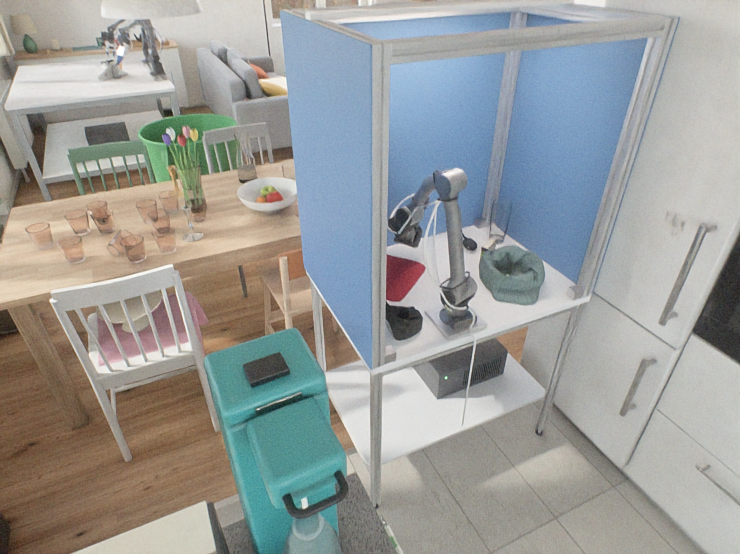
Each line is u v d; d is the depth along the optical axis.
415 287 1.773
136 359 1.916
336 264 1.487
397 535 1.806
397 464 2.049
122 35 4.232
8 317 2.698
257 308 2.911
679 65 1.314
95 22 5.461
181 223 2.227
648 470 1.804
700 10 1.235
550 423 2.219
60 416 2.259
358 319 1.422
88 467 2.042
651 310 1.583
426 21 1.586
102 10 1.756
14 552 1.760
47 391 2.384
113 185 4.356
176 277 1.704
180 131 3.477
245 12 6.042
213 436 2.166
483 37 1.035
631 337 1.682
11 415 2.265
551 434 2.170
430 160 1.875
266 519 0.711
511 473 2.013
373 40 0.988
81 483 1.982
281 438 0.556
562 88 1.625
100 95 3.832
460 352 2.067
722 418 1.490
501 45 1.066
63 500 1.922
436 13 1.545
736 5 1.162
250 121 4.423
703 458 1.583
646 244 1.540
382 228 1.184
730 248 1.343
